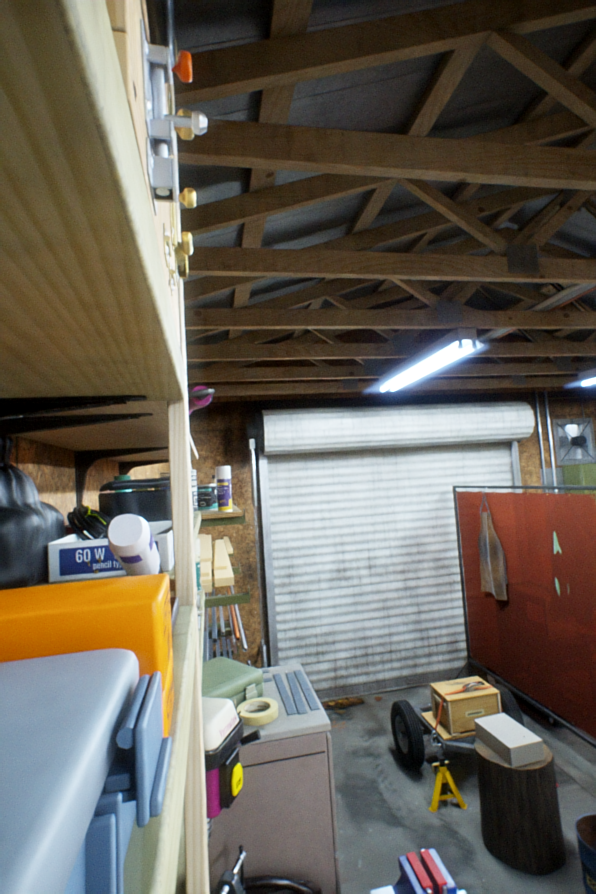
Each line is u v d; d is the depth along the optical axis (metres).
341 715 3.977
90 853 0.111
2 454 0.591
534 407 5.025
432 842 2.578
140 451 1.248
